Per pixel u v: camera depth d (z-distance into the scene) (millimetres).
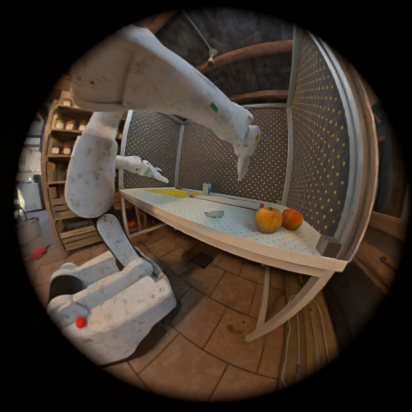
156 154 1008
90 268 220
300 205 427
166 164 1172
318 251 131
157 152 1011
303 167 423
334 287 345
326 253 111
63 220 462
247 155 330
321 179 245
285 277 606
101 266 272
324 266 110
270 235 212
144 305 223
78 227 629
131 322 153
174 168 1304
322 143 217
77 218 641
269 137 728
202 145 1092
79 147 109
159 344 201
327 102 117
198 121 148
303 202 394
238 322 386
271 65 369
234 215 349
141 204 431
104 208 210
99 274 254
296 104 390
